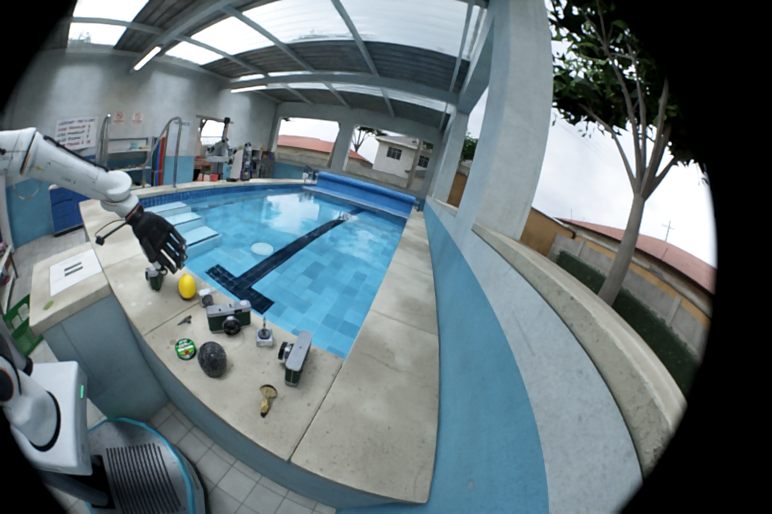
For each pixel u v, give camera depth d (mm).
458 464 217
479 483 145
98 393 351
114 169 2310
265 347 477
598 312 118
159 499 215
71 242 1382
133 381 554
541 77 387
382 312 736
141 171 2966
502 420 196
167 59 1974
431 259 1481
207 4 743
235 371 388
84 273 388
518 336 260
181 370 333
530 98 456
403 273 1097
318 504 562
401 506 249
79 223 1671
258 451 385
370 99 4304
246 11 1203
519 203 627
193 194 2003
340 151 5925
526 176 582
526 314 260
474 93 1739
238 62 2665
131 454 304
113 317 466
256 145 6094
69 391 127
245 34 1809
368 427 345
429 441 321
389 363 523
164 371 478
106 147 844
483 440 205
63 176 127
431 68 2098
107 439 274
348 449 295
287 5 1179
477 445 210
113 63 1022
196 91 3226
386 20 1336
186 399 487
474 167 894
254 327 525
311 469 247
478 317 444
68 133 953
